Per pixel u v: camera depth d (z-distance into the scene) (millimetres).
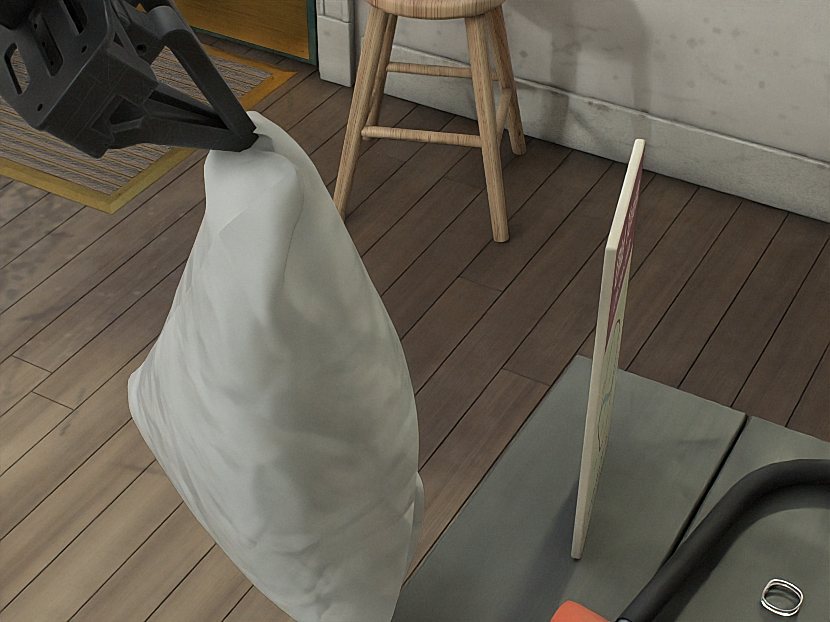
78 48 451
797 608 742
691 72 2593
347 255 610
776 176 2606
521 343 2331
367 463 661
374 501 676
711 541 758
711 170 2670
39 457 2109
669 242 2557
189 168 2745
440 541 780
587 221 2609
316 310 591
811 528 789
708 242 2558
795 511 799
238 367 589
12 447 2126
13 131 2838
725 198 2672
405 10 2324
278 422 606
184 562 1948
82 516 2015
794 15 2431
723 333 2352
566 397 874
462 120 2893
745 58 2522
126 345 2317
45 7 481
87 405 2201
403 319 2376
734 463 829
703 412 864
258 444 617
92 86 449
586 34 2661
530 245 2547
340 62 2969
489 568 764
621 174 2736
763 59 2506
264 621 1868
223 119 550
